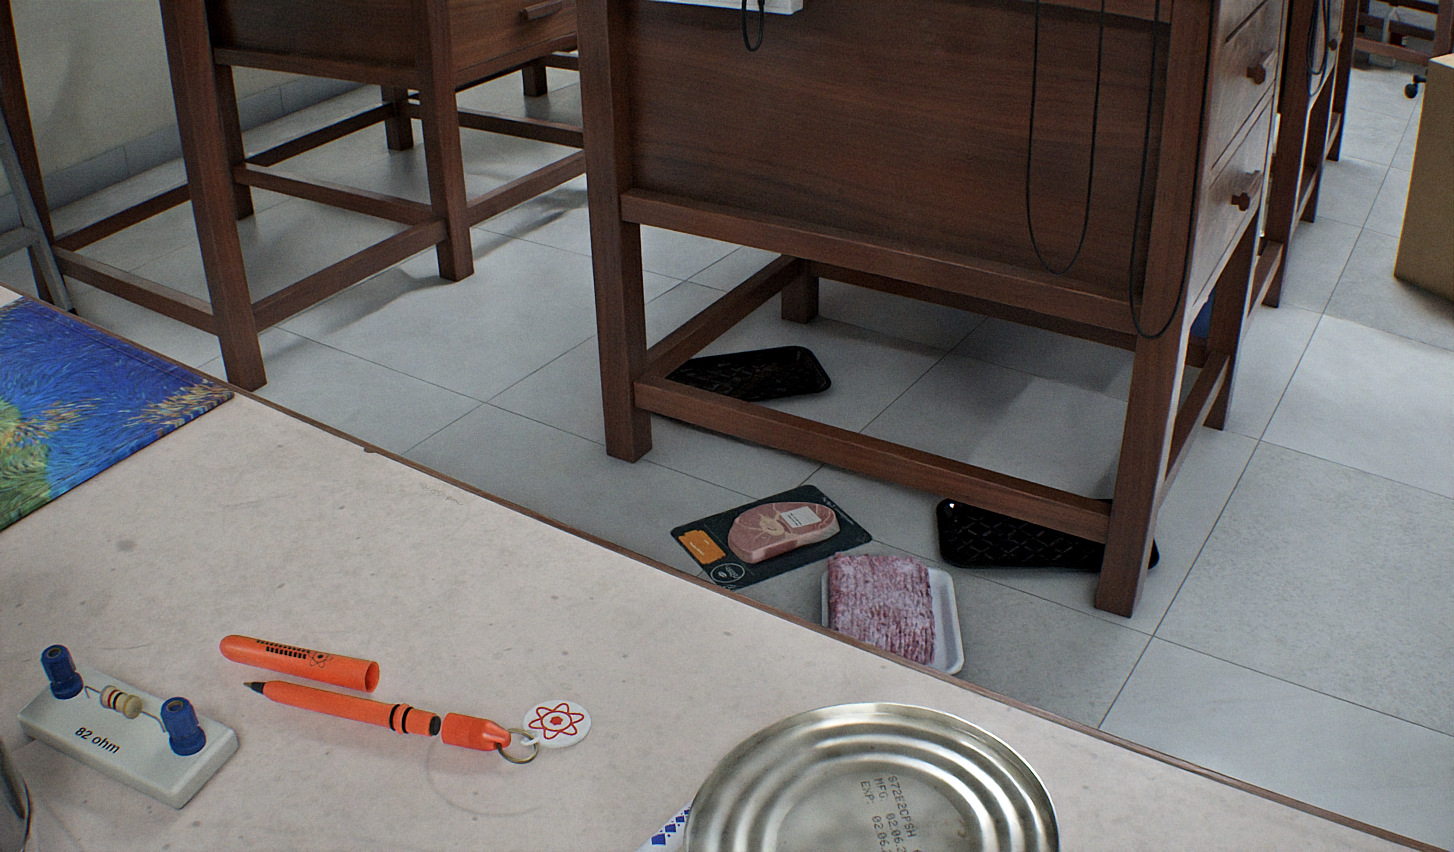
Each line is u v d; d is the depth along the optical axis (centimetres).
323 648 47.1
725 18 167.0
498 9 258.1
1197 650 164.7
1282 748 147.5
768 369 234.4
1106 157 148.1
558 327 252.1
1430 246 258.2
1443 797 136.9
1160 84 140.3
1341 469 201.1
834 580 171.9
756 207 178.5
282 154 318.5
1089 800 39.6
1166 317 149.0
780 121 170.1
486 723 42.1
